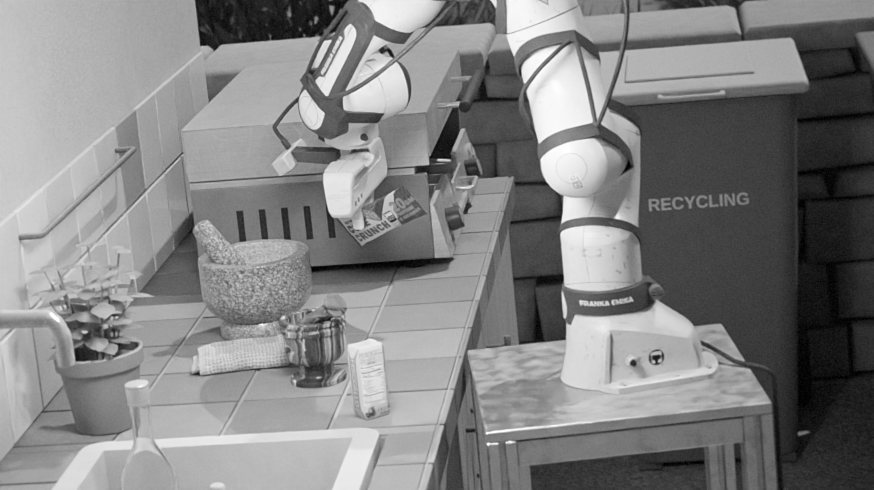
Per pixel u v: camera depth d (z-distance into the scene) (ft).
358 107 11.219
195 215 12.947
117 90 12.938
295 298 11.707
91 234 12.025
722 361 10.531
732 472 11.157
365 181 11.797
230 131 12.815
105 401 10.408
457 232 13.269
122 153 12.804
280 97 13.584
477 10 38.236
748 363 10.393
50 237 11.260
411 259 12.844
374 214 11.825
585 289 10.270
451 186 13.544
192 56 14.976
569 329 10.409
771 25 18.653
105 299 10.509
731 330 17.078
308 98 11.206
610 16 20.055
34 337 10.872
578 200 10.391
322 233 12.875
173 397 10.949
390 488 9.394
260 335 11.732
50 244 11.251
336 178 11.556
